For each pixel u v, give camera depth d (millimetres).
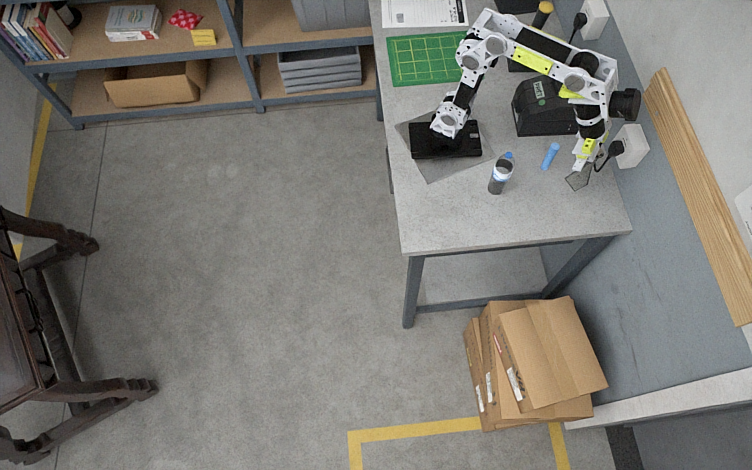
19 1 1905
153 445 1973
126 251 2326
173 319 2189
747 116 924
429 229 1365
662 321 1264
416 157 1437
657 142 1211
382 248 2323
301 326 2172
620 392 1523
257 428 1998
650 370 1341
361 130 2603
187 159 2537
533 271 2000
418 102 1546
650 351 1333
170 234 2362
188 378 2082
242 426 2001
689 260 1133
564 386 1439
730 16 941
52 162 2537
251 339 2150
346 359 2111
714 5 979
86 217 2403
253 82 2436
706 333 1098
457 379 2073
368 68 2635
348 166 2511
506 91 1563
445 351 2122
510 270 2003
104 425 2005
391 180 1537
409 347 2131
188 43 2238
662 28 1147
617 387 1539
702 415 1486
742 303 965
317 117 2640
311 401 2041
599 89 992
